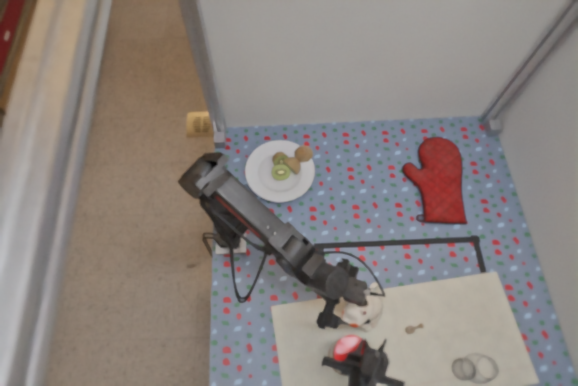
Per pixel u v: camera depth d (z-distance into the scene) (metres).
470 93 1.255
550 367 1.042
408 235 1.196
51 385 1.769
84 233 2.062
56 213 0.274
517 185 1.242
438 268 1.154
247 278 1.151
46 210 0.254
